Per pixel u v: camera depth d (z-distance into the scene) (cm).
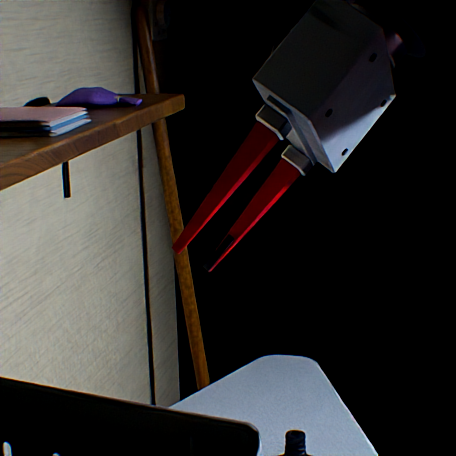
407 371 287.4
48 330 120.8
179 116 291.7
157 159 162.6
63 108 97.2
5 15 106.2
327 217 282.4
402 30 65.4
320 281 365.8
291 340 304.5
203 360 157.5
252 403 128.4
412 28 63.6
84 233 131.6
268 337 280.8
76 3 125.8
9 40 107.4
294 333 309.8
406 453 293.3
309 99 59.9
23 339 113.7
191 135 290.9
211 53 442.6
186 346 309.0
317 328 362.3
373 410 324.5
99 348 138.6
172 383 175.7
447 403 328.0
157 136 150.1
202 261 300.5
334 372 300.1
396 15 63.5
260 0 257.7
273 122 61.2
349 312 333.4
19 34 109.8
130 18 146.7
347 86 61.4
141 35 147.0
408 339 284.6
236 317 281.7
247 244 275.4
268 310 278.7
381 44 61.6
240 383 135.1
